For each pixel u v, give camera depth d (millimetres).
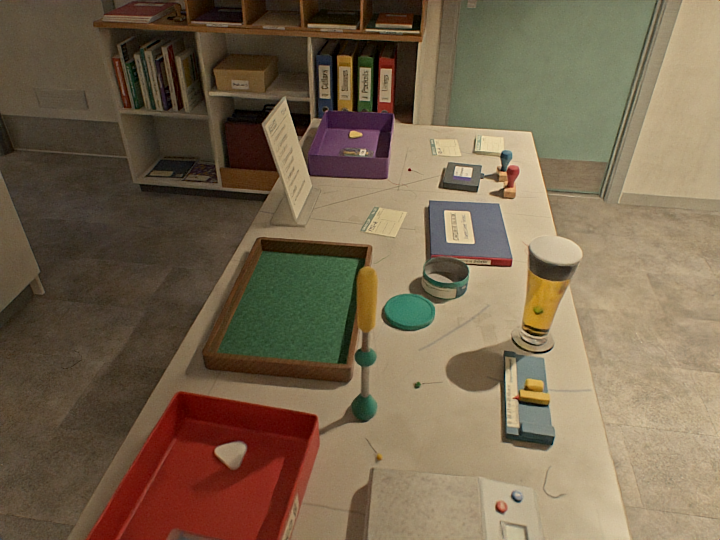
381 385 807
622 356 2130
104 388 1986
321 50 2642
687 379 2037
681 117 2774
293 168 1161
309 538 624
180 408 735
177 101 2822
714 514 1615
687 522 1595
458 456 711
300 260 1045
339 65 2567
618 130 2924
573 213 2996
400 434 738
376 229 1145
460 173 1318
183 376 818
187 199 3093
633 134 2846
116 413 1896
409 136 1537
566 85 2846
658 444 1809
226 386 803
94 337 2197
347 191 1279
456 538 587
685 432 1848
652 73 2667
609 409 1923
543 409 763
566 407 776
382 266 1043
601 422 756
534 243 791
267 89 2697
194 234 2805
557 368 836
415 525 598
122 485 617
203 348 820
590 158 3046
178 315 2306
